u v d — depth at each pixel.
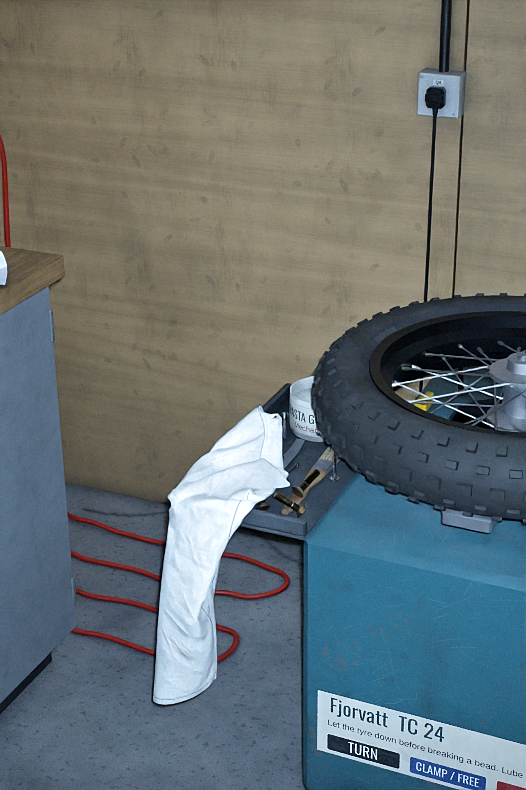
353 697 2.169
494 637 2.013
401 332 2.302
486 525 1.966
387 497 2.186
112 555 3.239
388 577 2.049
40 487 2.577
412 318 2.344
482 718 2.081
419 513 2.140
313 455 2.363
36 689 2.780
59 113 3.124
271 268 3.058
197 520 2.172
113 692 2.769
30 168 3.217
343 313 3.028
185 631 2.236
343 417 2.049
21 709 2.723
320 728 2.222
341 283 3.000
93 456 3.489
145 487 3.459
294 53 2.833
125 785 2.521
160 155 3.059
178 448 3.367
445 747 2.132
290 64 2.846
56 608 2.711
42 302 2.475
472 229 2.826
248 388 3.211
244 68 2.892
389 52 2.749
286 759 2.581
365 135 2.840
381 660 2.116
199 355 3.231
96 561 3.198
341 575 2.083
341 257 2.975
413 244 2.893
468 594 2.002
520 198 2.757
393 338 2.280
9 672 2.585
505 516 1.926
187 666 2.286
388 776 2.204
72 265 3.278
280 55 2.847
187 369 3.261
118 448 3.445
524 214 2.767
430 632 2.057
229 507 2.141
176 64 2.953
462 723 2.100
